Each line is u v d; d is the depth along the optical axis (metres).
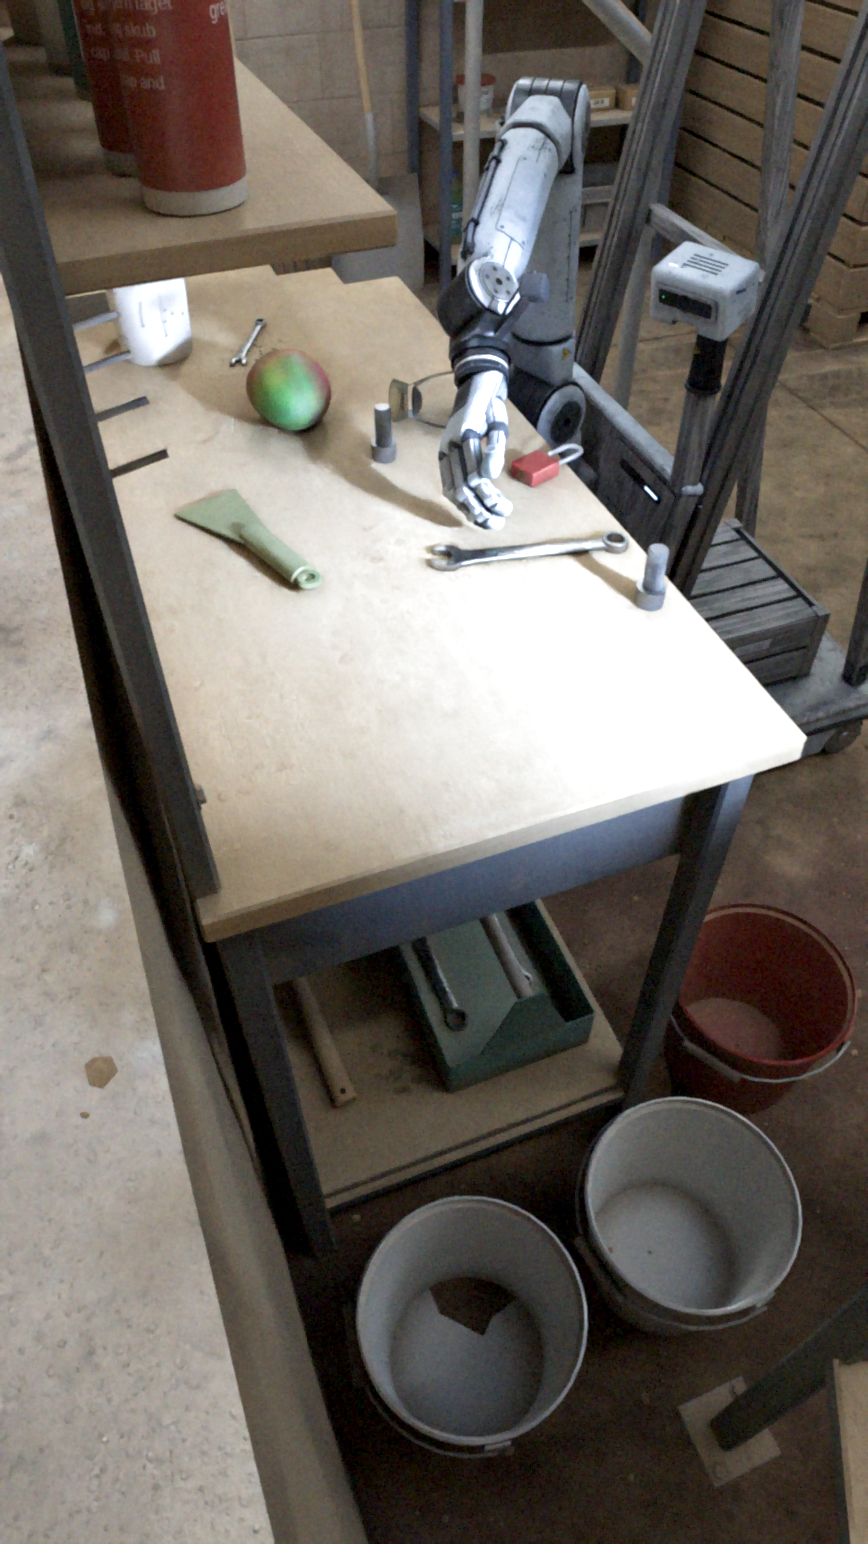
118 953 0.501
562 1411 1.293
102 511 0.515
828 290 3.317
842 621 2.404
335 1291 1.395
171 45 0.425
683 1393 1.305
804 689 1.986
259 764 0.858
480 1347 1.343
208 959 1.763
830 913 1.832
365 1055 1.427
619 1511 1.215
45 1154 0.432
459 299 1.068
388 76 3.409
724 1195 1.419
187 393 1.308
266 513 1.117
